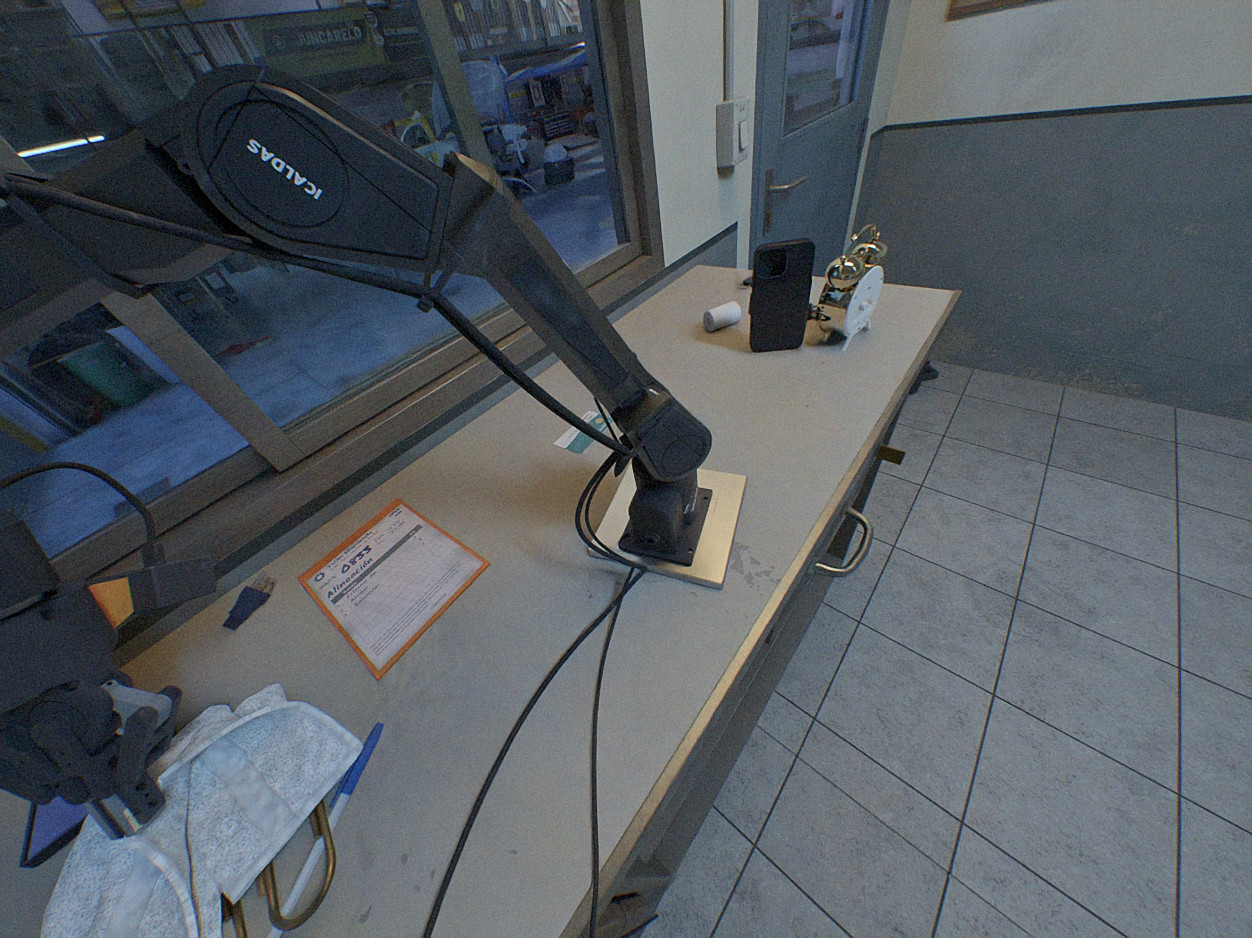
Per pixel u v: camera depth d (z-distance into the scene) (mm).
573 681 354
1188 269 1351
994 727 995
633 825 278
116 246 160
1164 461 1418
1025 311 1699
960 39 1377
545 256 226
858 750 1014
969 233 1667
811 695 1118
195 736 323
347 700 377
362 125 155
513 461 585
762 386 605
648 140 750
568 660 368
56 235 151
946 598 1232
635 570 421
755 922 842
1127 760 907
